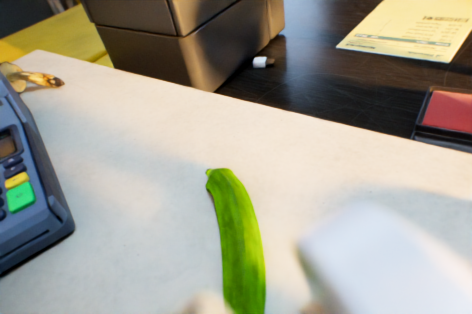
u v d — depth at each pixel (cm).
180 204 21.7
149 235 20.3
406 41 47.2
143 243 19.9
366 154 22.0
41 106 35.4
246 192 20.7
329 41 51.9
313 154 22.9
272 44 54.8
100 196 23.6
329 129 24.5
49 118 33.2
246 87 46.3
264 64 49.0
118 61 50.4
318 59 48.4
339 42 51.1
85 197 23.8
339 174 21.2
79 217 22.5
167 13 37.5
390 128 35.0
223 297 15.8
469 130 31.0
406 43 46.8
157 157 25.7
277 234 18.7
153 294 17.4
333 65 46.4
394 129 34.8
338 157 22.3
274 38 56.4
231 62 47.1
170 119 29.3
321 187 20.6
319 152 23.0
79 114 32.8
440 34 46.9
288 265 17.2
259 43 51.6
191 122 28.4
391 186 19.8
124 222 21.4
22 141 25.6
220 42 43.9
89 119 31.8
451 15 50.3
